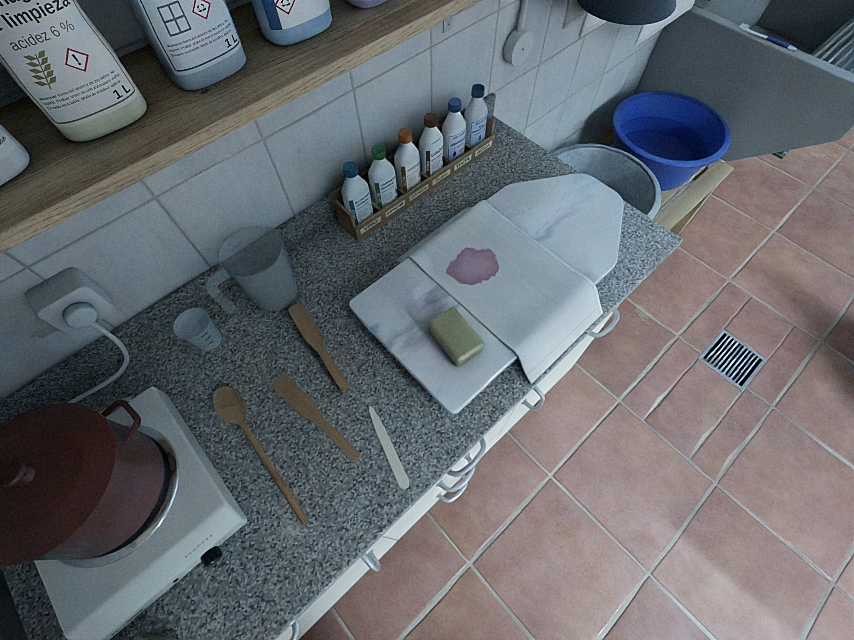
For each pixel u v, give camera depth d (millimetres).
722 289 1940
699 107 1562
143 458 611
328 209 960
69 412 569
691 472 1570
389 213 968
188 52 466
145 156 451
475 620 1368
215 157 716
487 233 895
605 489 1547
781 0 1901
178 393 799
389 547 1332
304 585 651
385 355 829
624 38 1419
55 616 637
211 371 819
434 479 720
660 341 1820
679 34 1529
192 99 495
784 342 1810
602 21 1032
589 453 1607
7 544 493
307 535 683
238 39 501
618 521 1497
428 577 1426
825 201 2176
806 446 1607
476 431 757
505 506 1525
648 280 1967
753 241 2063
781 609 1370
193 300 865
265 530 687
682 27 1509
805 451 1599
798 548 1449
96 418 567
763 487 1542
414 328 794
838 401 1686
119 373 804
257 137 744
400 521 1020
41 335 713
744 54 1424
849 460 1581
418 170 966
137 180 459
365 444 749
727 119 1579
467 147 1040
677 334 1837
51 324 659
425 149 945
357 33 555
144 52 542
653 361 1780
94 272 704
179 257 797
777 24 1959
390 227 980
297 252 950
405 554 1459
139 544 622
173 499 652
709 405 1686
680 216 1524
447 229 897
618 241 882
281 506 704
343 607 1390
